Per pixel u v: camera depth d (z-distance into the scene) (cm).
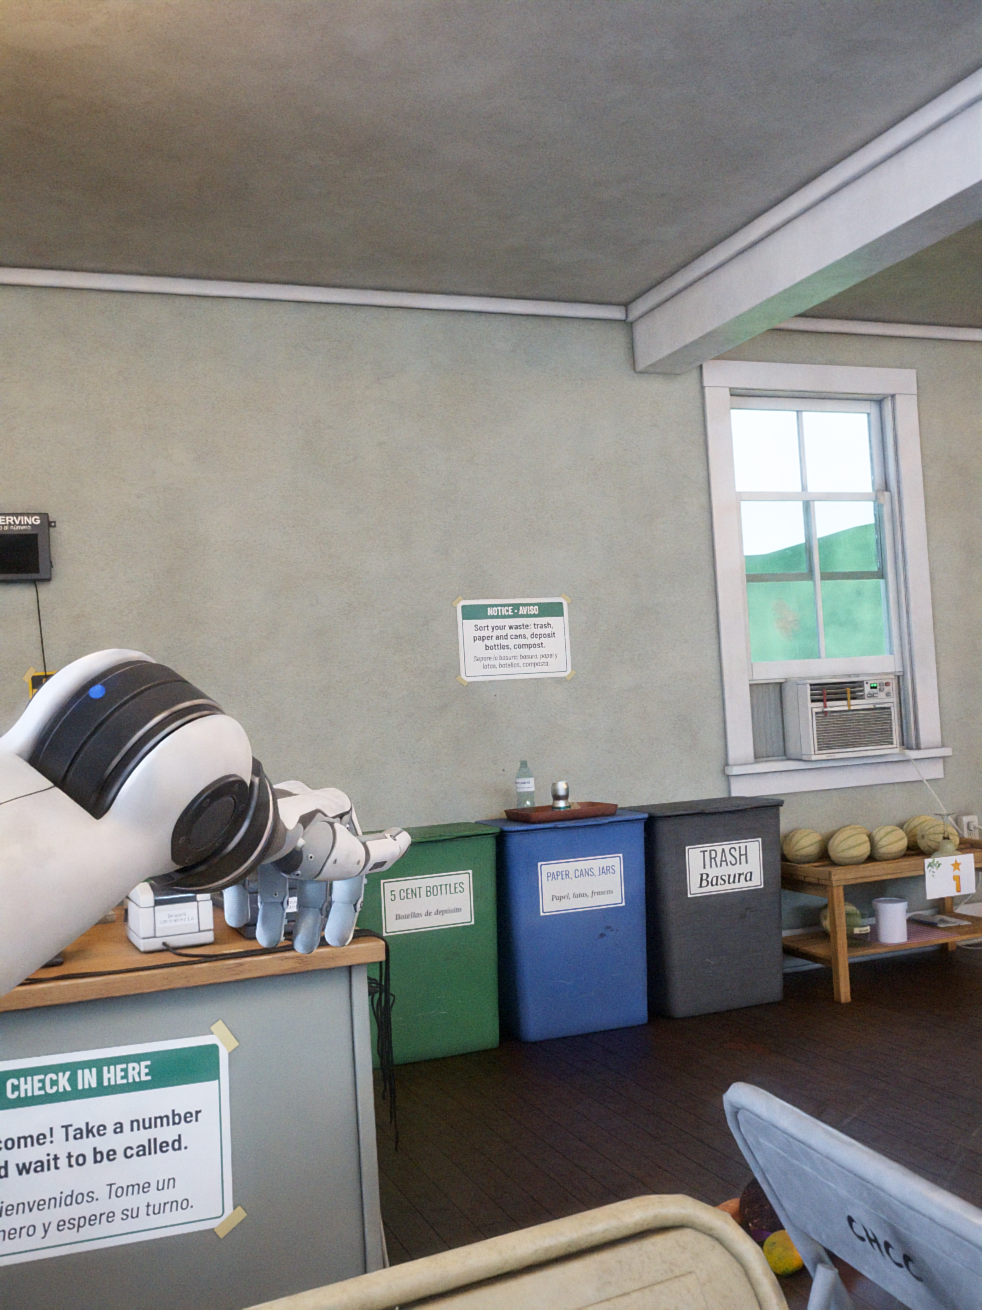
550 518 462.6
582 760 462.0
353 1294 73.9
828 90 312.1
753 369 494.9
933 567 523.5
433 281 436.4
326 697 429.3
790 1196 109.8
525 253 414.3
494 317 458.9
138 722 42.4
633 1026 420.9
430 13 266.6
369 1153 195.0
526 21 272.1
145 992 180.8
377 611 437.3
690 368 476.2
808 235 374.5
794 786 491.5
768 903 440.9
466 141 328.7
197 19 263.6
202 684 414.8
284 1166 191.3
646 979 423.9
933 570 523.4
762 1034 402.5
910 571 516.7
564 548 464.0
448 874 398.8
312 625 428.9
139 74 284.7
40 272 400.5
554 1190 285.4
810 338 507.6
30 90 288.9
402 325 446.1
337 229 383.9
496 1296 77.6
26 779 41.9
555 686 459.8
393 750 436.7
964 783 523.3
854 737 489.9
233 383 423.6
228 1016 189.5
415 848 395.0
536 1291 78.7
